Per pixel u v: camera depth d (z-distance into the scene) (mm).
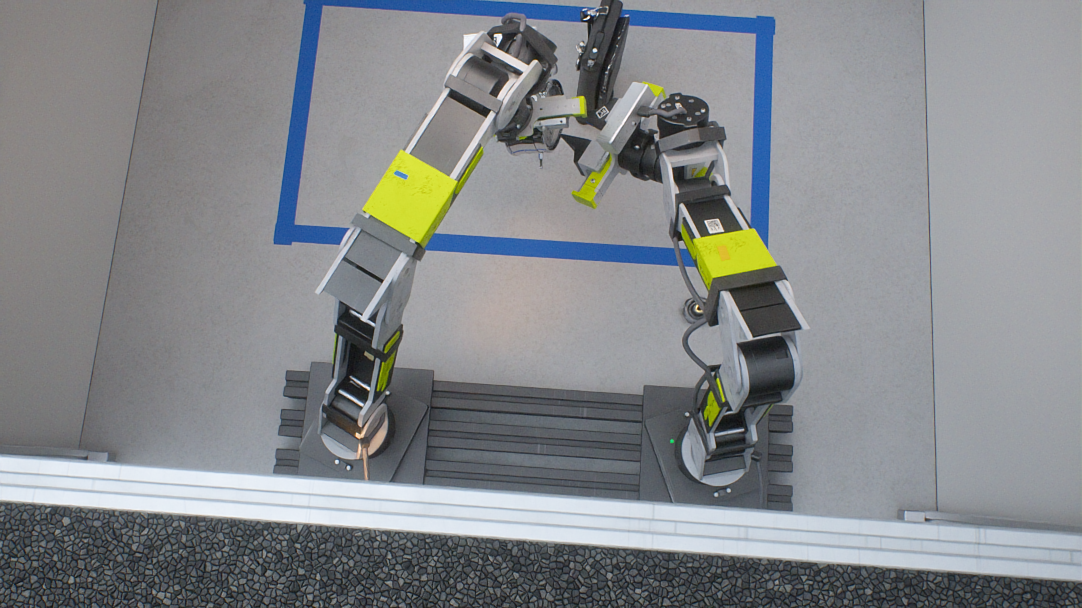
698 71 1397
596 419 1268
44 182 1150
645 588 2091
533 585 2095
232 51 1413
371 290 834
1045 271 1018
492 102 853
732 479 1136
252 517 542
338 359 1017
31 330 1143
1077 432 937
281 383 1298
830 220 1343
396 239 836
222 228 1350
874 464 1265
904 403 1283
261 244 1344
